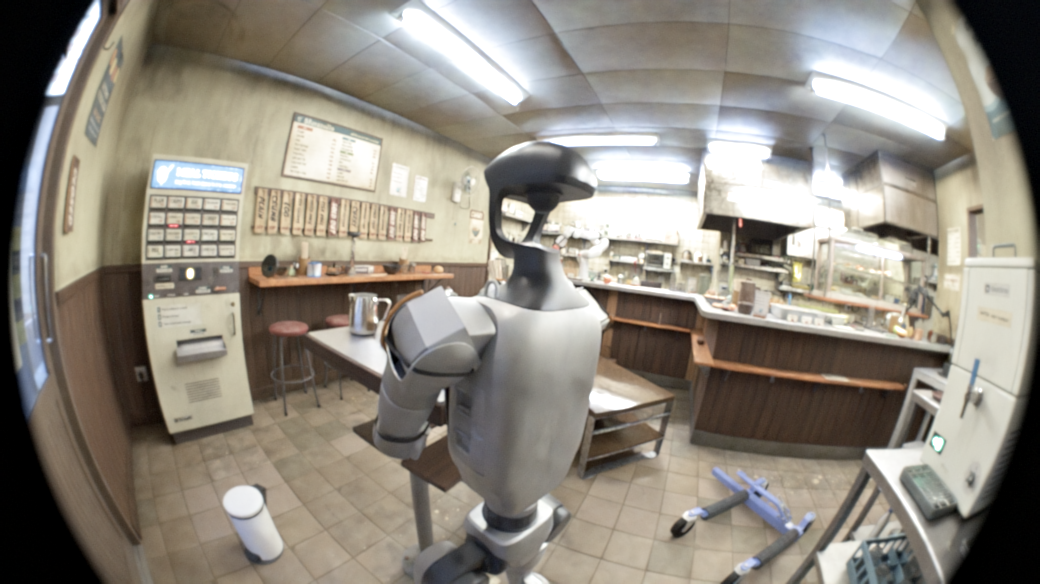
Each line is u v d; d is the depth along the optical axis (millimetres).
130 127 591
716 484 1405
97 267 511
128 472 412
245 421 1364
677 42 1223
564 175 325
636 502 1337
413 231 2988
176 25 496
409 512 1156
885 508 632
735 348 1756
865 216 1590
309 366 1831
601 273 5028
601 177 4090
